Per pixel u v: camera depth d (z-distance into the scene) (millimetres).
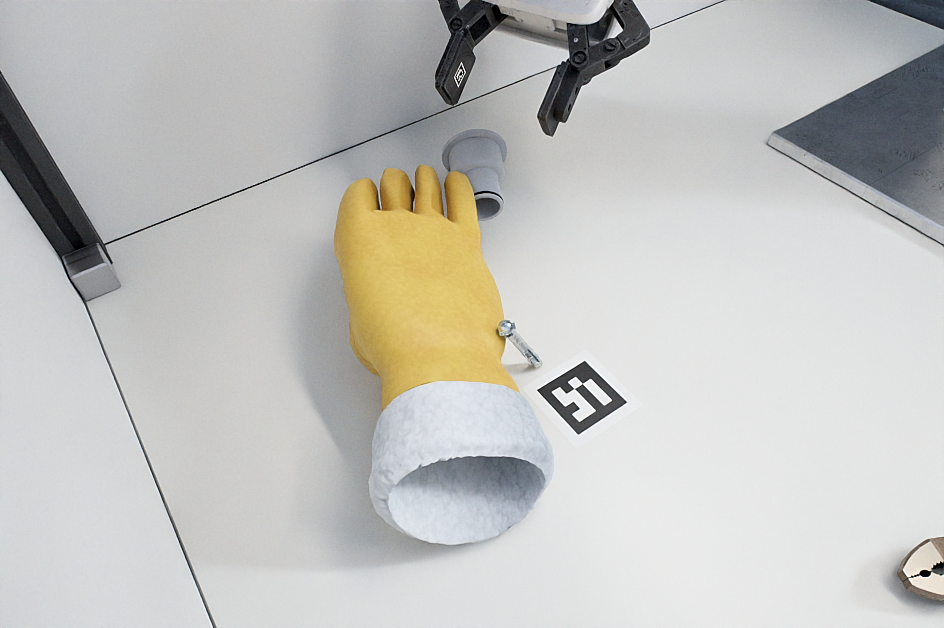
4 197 404
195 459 412
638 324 475
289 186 592
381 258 407
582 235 539
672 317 478
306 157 608
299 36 534
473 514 367
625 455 406
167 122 516
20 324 281
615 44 428
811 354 453
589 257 521
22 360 256
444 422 337
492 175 541
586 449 409
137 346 474
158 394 446
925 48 722
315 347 469
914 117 612
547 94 429
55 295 400
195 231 555
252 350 469
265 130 568
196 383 451
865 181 553
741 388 436
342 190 586
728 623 341
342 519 384
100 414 347
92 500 250
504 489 378
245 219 564
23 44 431
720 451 406
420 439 329
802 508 380
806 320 473
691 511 381
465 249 445
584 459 405
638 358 455
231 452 415
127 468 343
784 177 581
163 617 262
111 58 466
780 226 539
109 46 460
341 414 431
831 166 569
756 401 429
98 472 280
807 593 349
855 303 482
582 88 688
